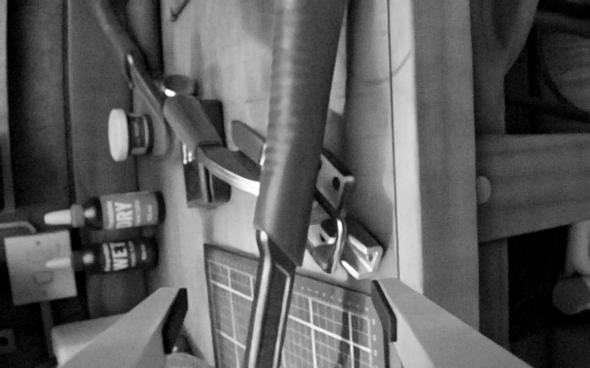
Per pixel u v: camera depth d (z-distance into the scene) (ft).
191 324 2.109
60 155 2.351
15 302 2.153
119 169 2.463
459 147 1.087
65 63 2.330
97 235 2.415
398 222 1.076
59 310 2.379
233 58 1.572
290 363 1.462
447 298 1.092
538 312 3.527
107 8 2.044
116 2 2.386
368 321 1.165
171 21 1.930
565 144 1.442
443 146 1.061
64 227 2.381
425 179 1.038
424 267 1.050
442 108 1.053
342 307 1.236
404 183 1.051
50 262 2.101
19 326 2.260
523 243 2.888
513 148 1.312
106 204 2.057
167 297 0.513
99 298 2.432
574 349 2.888
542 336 3.200
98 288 2.427
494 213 1.284
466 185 1.106
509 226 1.320
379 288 0.565
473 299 1.139
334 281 1.272
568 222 1.472
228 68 1.604
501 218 1.301
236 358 1.754
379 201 1.114
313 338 1.351
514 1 1.948
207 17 1.701
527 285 3.782
